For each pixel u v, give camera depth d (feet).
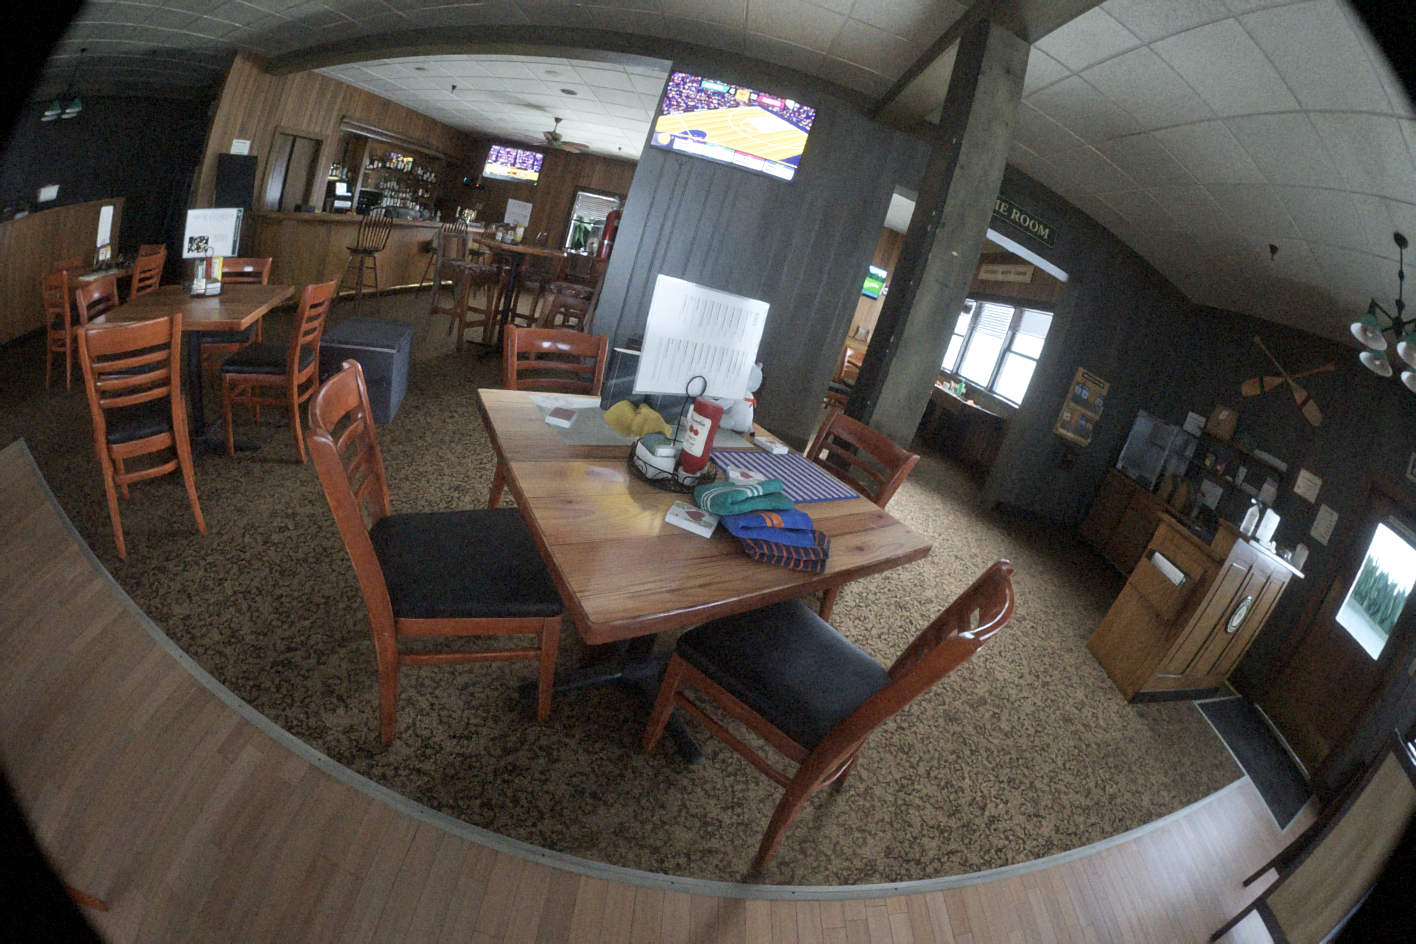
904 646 6.390
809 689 3.110
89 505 2.440
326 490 2.011
